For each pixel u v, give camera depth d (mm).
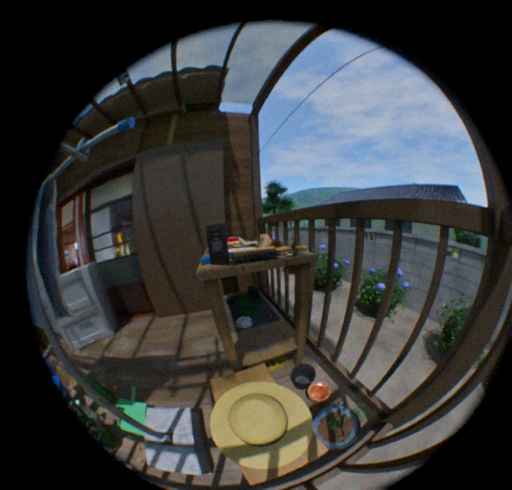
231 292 1441
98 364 342
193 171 976
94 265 662
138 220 871
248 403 276
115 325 833
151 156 731
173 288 1175
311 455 145
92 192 530
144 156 693
